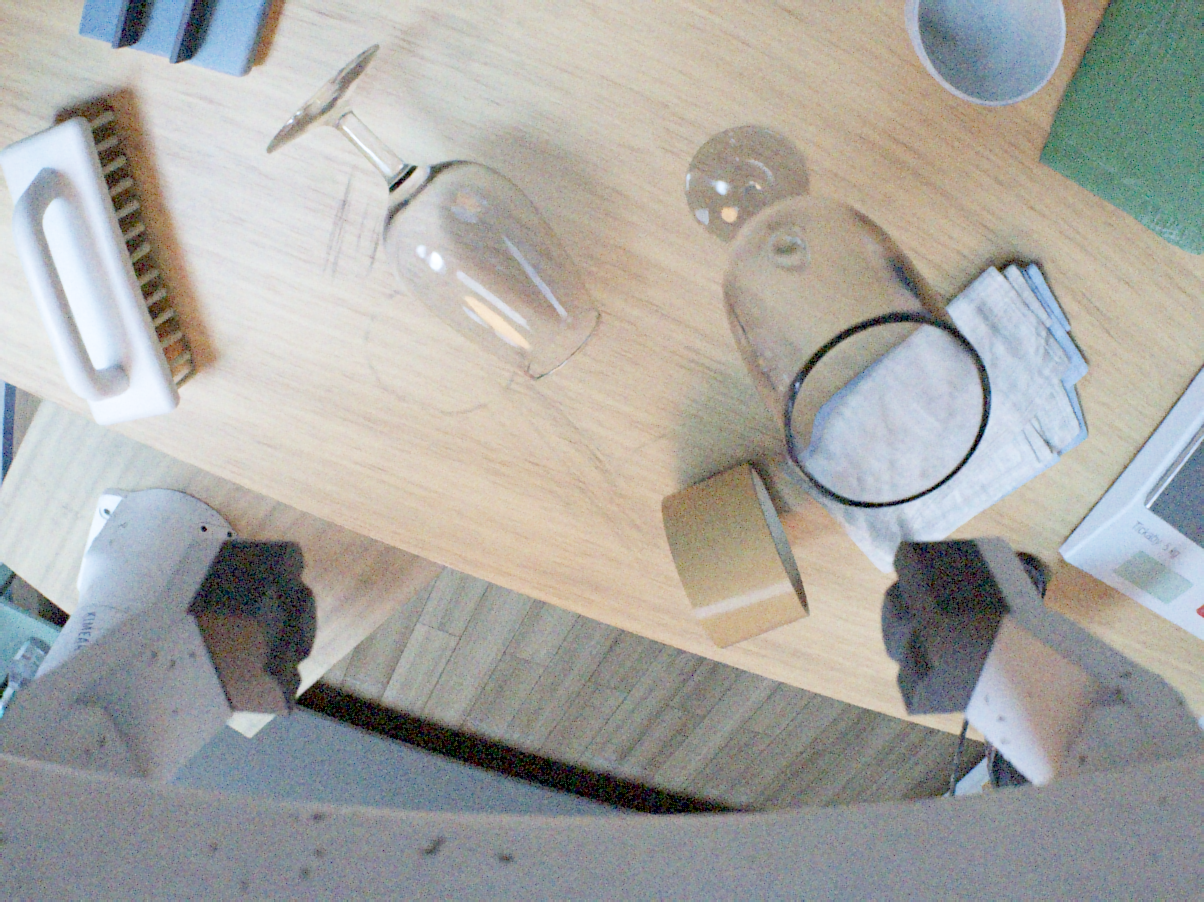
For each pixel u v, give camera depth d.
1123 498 0.442
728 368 0.426
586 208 0.383
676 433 0.446
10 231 0.378
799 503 0.470
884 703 0.561
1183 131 0.341
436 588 1.620
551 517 0.475
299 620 0.107
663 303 0.408
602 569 0.495
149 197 0.374
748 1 0.330
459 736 1.858
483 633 1.682
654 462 0.456
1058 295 0.400
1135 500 0.434
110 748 0.075
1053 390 0.421
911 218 0.382
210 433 0.447
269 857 0.056
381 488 0.466
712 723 1.828
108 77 0.339
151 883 0.052
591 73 0.349
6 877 0.051
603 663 1.724
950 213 0.379
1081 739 0.076
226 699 0.099
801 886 0.054
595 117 0.360
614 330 0.415
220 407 0.438
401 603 0.761
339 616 0.771
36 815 0.056
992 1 0.307
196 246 0.389
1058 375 0.416
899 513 0.450
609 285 0.403
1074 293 0.399
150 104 0.349
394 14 0.333
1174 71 0.326
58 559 0.745
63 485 0.696
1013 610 0.092
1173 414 0.423
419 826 0.060
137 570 0.625
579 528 0.479
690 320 0.412
